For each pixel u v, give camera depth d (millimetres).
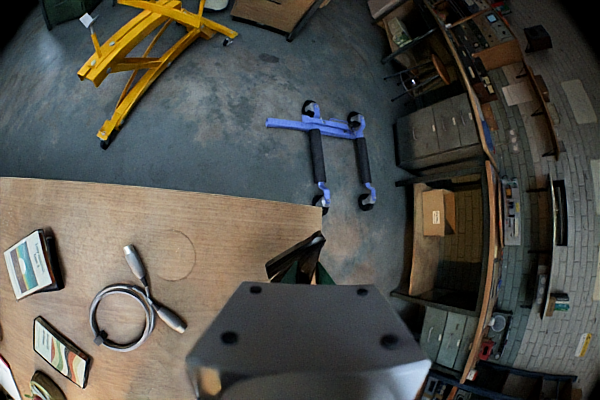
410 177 1810
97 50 297
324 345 59
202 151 970
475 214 1442
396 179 1691
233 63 1041
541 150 808
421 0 1101
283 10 926
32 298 102
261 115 1128
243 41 1068
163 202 224
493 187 915
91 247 173
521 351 764
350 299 91
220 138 1015
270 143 1151
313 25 1362
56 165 550
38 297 111
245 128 1082
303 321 73
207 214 251
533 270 874
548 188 739
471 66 926
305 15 970
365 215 1480
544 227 819
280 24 1067
